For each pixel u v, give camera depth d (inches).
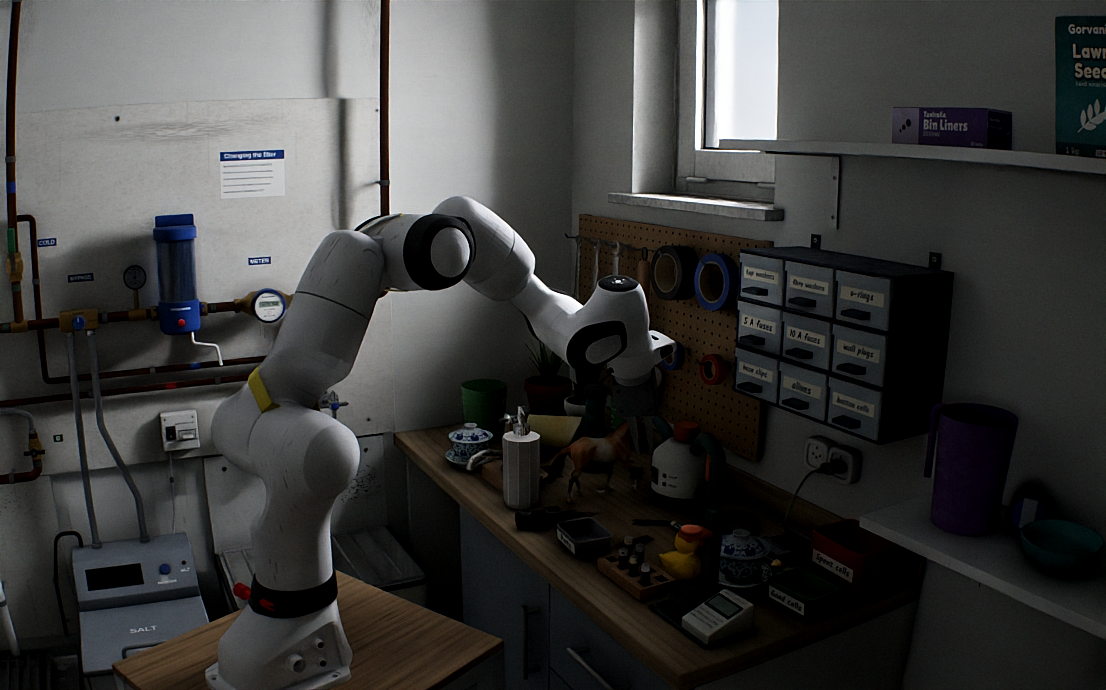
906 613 56.11
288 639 44.60
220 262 76.67
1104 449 43.35
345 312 45.35
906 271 51.65
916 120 46.84
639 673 51.33
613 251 82.36
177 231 70.08
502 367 93.29
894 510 49.79
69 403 72.12
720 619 50.03
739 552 55.20
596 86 86.76
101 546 73.68
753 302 62.83
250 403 44.94
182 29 71.22
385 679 46.77
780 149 53.38
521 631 66.08
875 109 56.25
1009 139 42.86
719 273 71.70
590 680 56.95
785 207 65.25
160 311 71.89
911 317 50.85
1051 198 45.17
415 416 89.65
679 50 81.93
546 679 63.04
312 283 45.37
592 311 59.49
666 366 75.78
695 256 72.67
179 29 71.09
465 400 84.29
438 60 83.30
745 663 48.97
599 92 86.39
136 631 66.57
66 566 74.18
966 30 48.61
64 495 73.79
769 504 69.10
